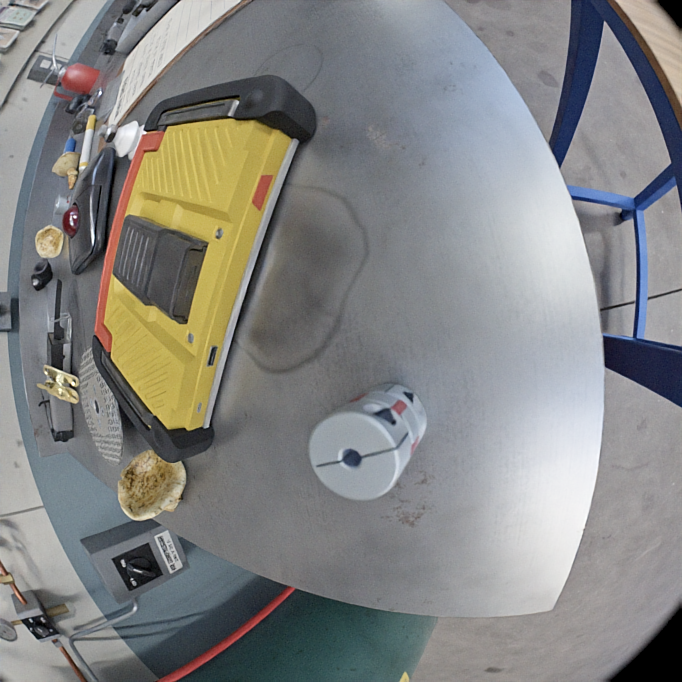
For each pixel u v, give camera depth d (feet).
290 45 0.462
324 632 1.438
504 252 0.302
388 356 0.385
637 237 1.485
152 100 0.776
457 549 0.317
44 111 1.471
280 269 0.476
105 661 0.819
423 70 0.331
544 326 0.277
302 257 0.454
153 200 0.562
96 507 1.559
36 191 1.508
